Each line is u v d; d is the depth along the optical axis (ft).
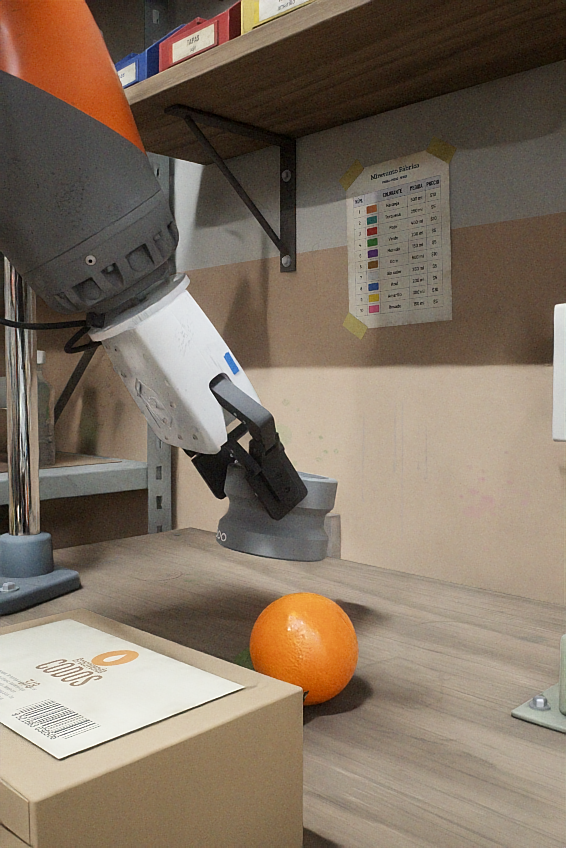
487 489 2.440
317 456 2.943
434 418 2.569
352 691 1.610
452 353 2.510
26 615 2.129
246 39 2.175
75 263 1.485
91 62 1.414
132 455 3.802
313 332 2.932
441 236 2.513
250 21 2.220
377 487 2.747
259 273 3.124
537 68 2.264
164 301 1.592
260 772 0.902
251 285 3.159
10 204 1.418
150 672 0.992
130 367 1.690
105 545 3.035
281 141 2.929
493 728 1.434
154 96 2.495
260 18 2.184
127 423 3.821
